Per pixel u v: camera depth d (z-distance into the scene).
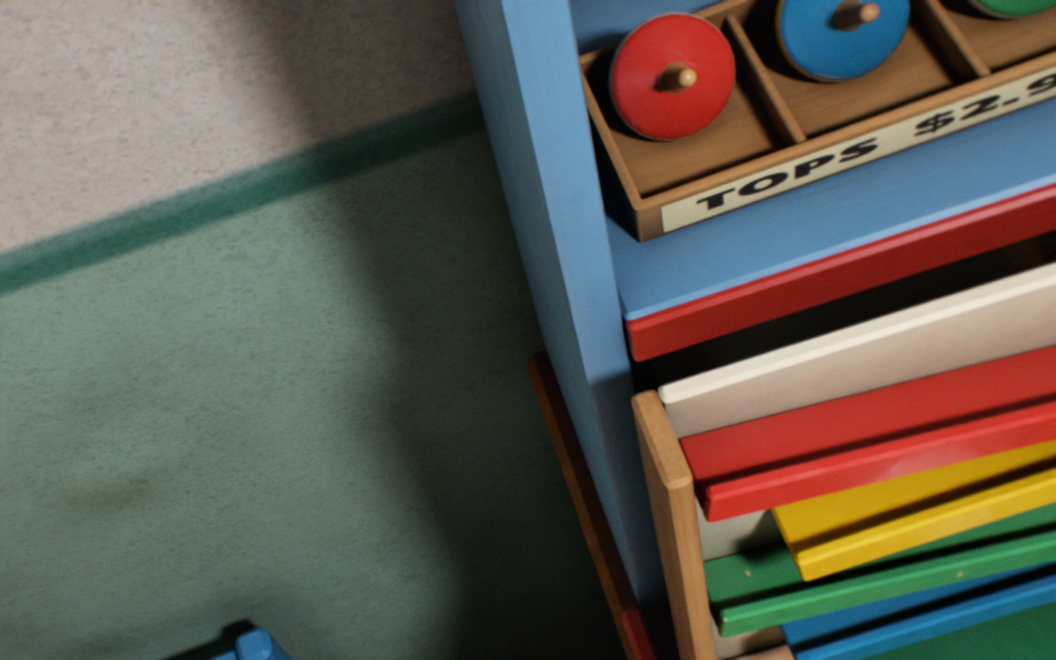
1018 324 0.472
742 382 0.465
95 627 1.074
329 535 1.034
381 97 0.669
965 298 0.458
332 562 1.072
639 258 0.512
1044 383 0.479
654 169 0.527
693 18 0.515
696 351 0.655
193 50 0.620
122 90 0.631
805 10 0.511
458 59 0.660
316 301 0.792
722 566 0.579
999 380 0.482
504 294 0.826
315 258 0.759
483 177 0.734
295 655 1.204
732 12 0.541
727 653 0.684
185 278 0.750
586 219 0.446
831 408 0.485
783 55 0.522
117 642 1.105
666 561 0.557
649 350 0.513
